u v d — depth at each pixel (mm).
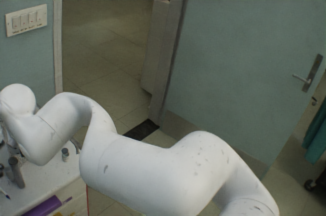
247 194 331
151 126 2455
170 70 2152
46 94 1244
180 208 261
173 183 269
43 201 752
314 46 1379
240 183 335
